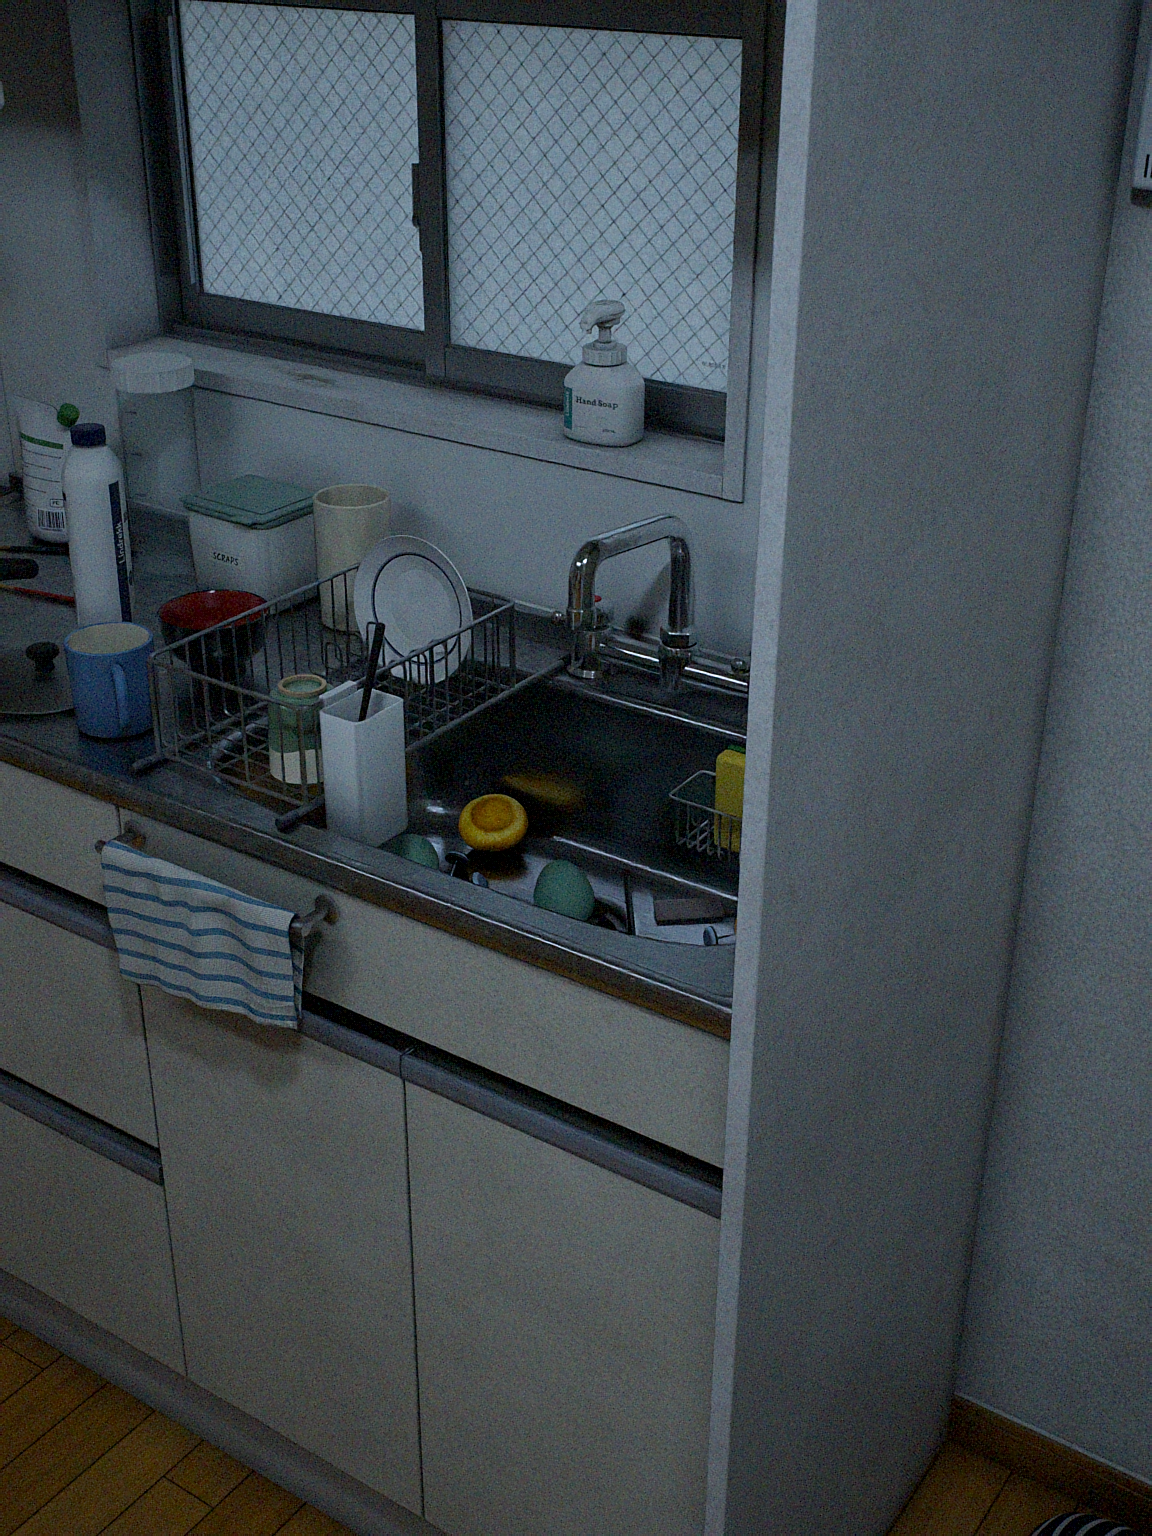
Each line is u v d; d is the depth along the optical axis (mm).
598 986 1374
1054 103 1287
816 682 1207
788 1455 1590
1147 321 1468
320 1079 1626
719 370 1823
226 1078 1709
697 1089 1362
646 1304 1487
